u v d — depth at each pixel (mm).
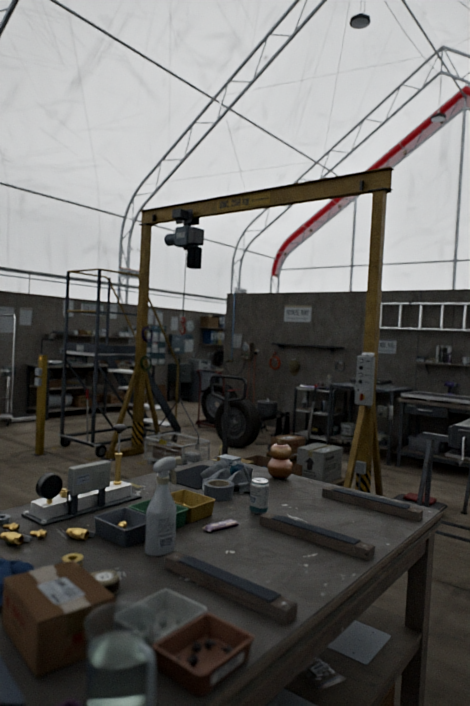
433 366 6764
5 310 8297
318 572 1339
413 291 6936
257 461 5019
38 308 8759
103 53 7419
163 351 11126
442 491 5337
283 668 1051
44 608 925
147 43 7560
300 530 1561
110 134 8780
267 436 7845
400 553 1568
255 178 11558
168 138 9402
